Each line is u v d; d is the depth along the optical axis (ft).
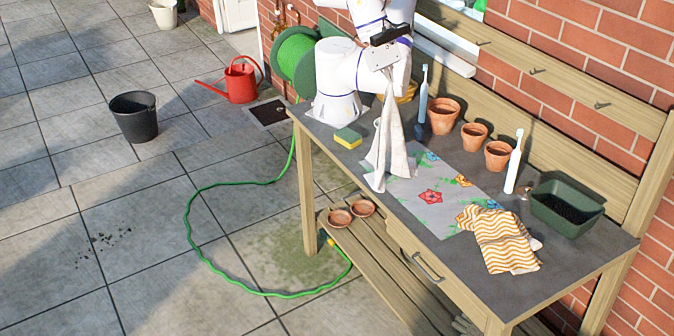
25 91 13.567
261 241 9.470
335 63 6.652
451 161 6.506
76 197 10.493
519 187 6.089
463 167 6.414
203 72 14.098
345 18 9.392
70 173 11.059
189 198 10.380
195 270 9.012
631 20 5.053
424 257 5.739
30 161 11.400
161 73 14.117
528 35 6.119
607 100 5.332
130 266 9.122
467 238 5.545
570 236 5.455
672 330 5.841
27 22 16.653
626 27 5.116
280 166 11.052
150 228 9.791
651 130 5.050
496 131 6.813
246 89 12.721
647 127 5.073
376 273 7.847
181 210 10.129
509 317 4.817
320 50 6.692
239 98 12.805
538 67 5.913
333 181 10.646
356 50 6.701
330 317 8.236
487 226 5.594
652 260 5.745
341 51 6.657
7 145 11.838
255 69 14.166
